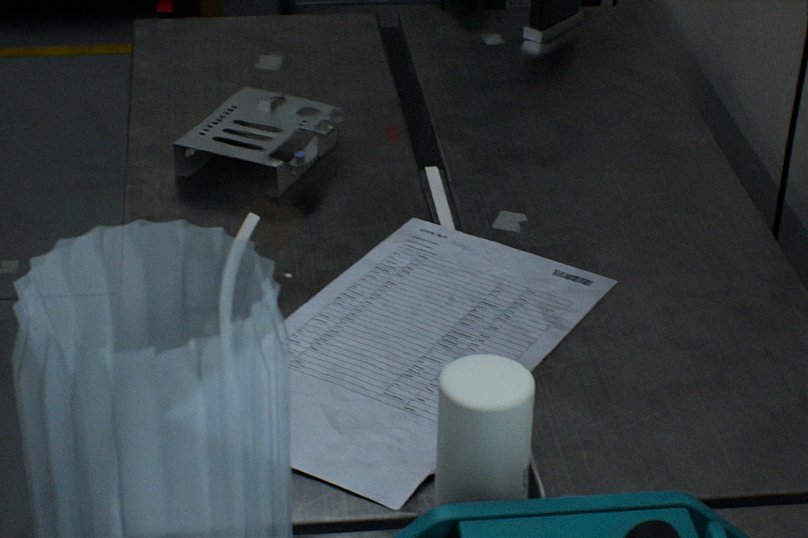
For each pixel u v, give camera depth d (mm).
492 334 1355
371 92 1746
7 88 3509
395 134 1663
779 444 1238
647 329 1368
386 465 1201
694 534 834
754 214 1537
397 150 1634
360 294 1404
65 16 3844
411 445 1226
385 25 3833
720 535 813
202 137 1577
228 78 1769
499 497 865
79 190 3135
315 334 1351
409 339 1347
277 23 1897
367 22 1904
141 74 1773
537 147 1645
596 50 1849
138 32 1868
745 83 1822
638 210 1539
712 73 1940
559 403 1277
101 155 3258
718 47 1913
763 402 1283
